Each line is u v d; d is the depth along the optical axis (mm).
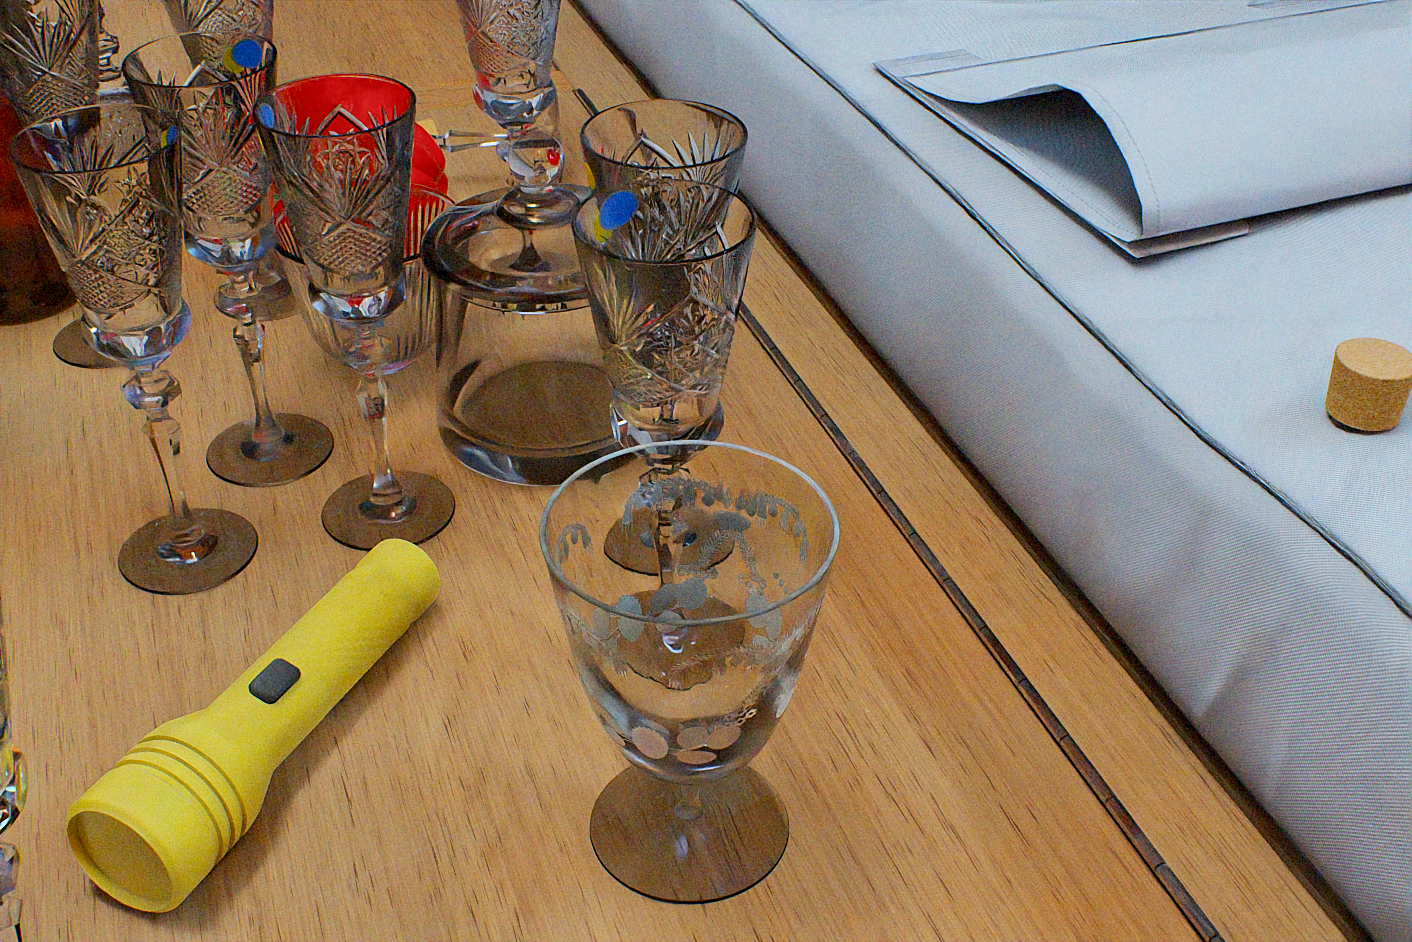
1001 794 539
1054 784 542
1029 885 507
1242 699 512
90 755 551
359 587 576
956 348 659
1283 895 504
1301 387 524
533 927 494
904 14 789
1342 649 460
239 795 498
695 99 910
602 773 546
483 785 541
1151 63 718
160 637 601
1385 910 463
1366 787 460
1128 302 576
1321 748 477
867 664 590
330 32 1106
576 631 446
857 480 683
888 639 601
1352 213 610
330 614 563
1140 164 579
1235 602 506
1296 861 516
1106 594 582
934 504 669
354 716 568
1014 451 627
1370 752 456
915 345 696
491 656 593
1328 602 464
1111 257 600
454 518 661
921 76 719
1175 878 504
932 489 678
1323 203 617
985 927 494
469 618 610
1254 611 498
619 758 552
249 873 510
